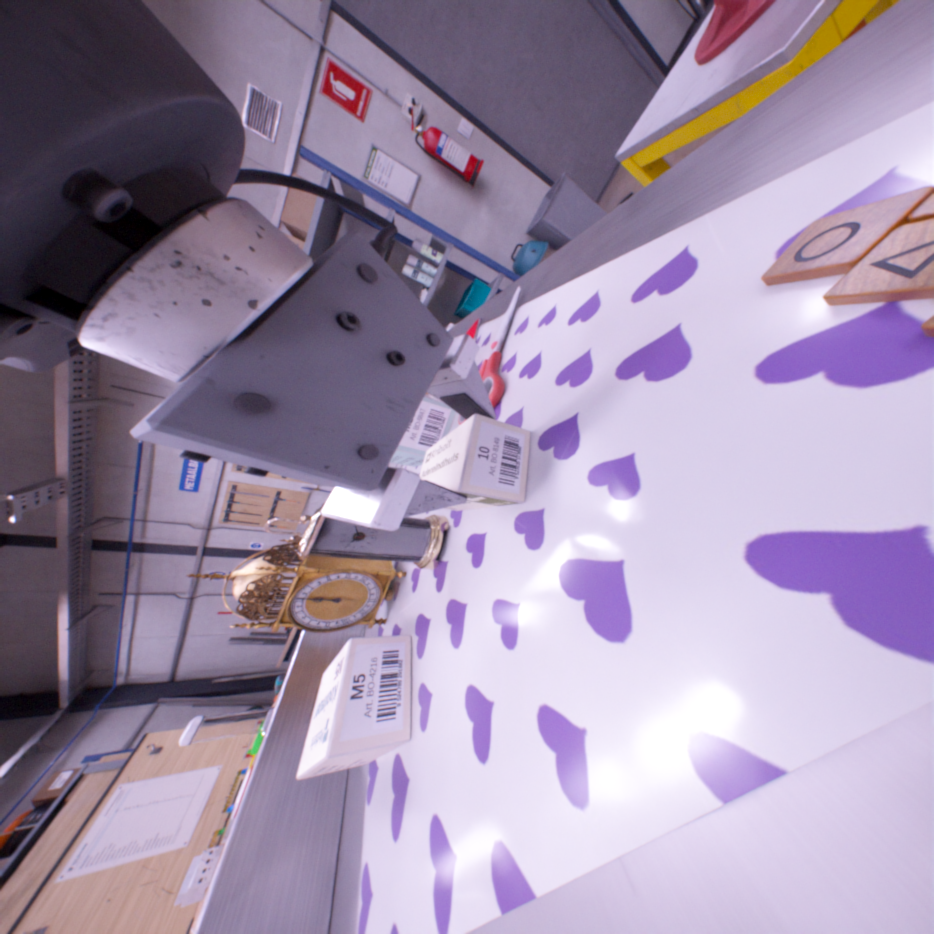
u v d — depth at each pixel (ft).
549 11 5.551
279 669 13.446
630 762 0.221
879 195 0.219
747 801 0.169
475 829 0.321
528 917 0.246
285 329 0.207
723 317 0.293
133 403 6.767
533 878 0.250
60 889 2.604
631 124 6.778
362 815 0.571
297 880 0.552
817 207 0.254
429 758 0.443
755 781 0.166
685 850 0.183
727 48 1.058
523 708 0.326
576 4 5.598
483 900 0.282
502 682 0.369
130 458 7.348
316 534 0.580
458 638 0.499
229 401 0.180
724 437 0.249
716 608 0.211
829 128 0.276
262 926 0.498
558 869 0.236
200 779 3.465
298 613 0.782
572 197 6.200
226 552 9.488
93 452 6.815
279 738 0.733
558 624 0.327
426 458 0.704
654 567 0.259
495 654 0.401
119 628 9.598
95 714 10.347
